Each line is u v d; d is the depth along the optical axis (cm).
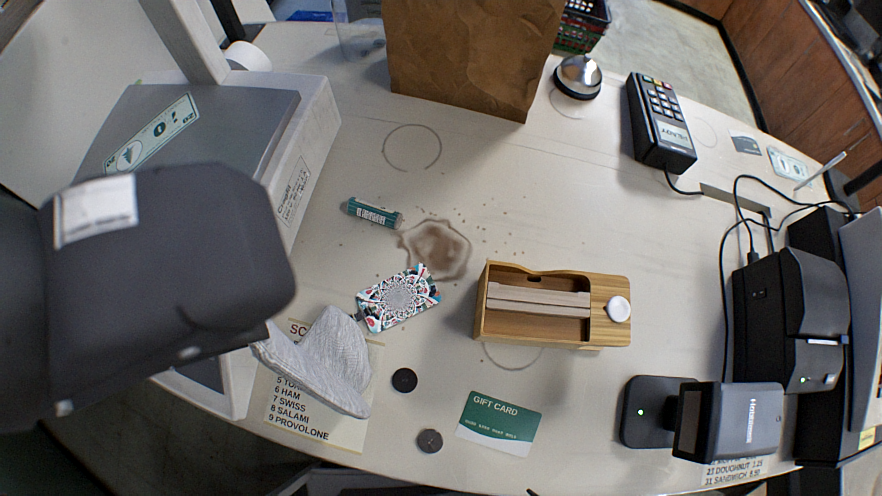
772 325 32.0
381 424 33.6
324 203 42.8
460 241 42.1
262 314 7.2
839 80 107.4
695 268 42.9
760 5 168.6
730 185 49.3
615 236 43.9
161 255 5.3
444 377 36.1
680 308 40.6
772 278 33.8
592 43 179.8
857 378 25.9
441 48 40.2
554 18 32.8
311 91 36.6
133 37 35.7
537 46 36.6
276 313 7.8
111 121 32.1
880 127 81.7
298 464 102.9
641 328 39.4
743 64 198.3
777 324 31.2
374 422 33.6
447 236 42.2
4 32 15.5
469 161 46.5
